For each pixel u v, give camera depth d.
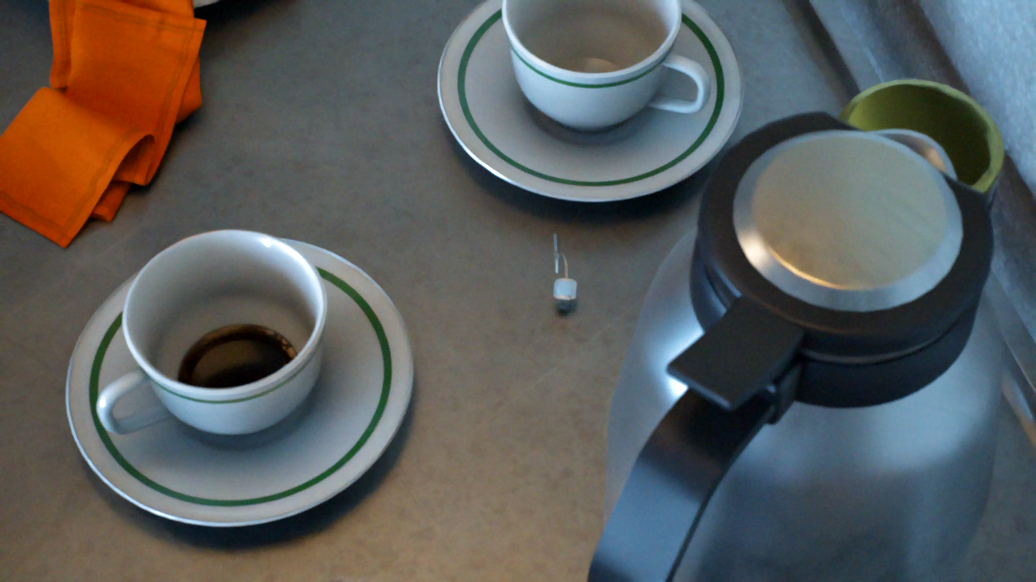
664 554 0.594
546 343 0.886
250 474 0.832
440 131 0.956
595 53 0.970
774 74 0.980
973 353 0.636
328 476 0.825
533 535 0.830
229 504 0.817
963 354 0.632
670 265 0.666
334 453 0.835
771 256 0.599
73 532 0.829
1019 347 0.868
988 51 0.937
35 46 0.985
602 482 0.845
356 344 0.868
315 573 0.818
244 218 0.925
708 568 0.677
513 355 0.882
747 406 0.598
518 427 0.860
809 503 0.634
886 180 0.615
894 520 0.646
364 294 0.879
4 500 0.837
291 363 0.797
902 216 0.607
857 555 0.655
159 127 0.942
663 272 0.668
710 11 1.004
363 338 0.869
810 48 0.989
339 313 0.877
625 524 0.598
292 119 0.960
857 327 0.588
